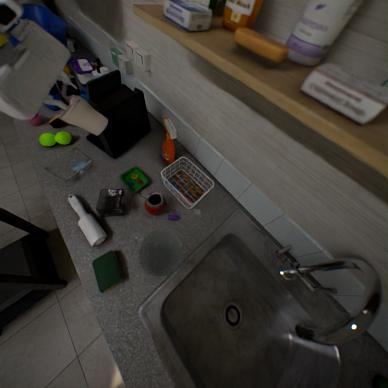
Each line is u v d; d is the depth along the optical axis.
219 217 0.719
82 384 0.941
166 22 0.354
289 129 0.473
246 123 0.572
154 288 0.542
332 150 0.417
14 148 1.753
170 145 0.762
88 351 1.015
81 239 0.591
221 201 0.766
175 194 0.718
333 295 0.602
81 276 0.531
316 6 0.269
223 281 0.748
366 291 0.318
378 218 0.408
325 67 0.238
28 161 1.690
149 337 0.475
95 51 1.311
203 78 0.627
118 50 1.015
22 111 0.320
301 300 0.582
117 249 0.590
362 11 0.291
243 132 0.599
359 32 0.303
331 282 0.583
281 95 0.240
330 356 0.530
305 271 0.538
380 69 0.304
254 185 0.672
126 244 0.604
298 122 0.447
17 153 1.724
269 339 0.657
